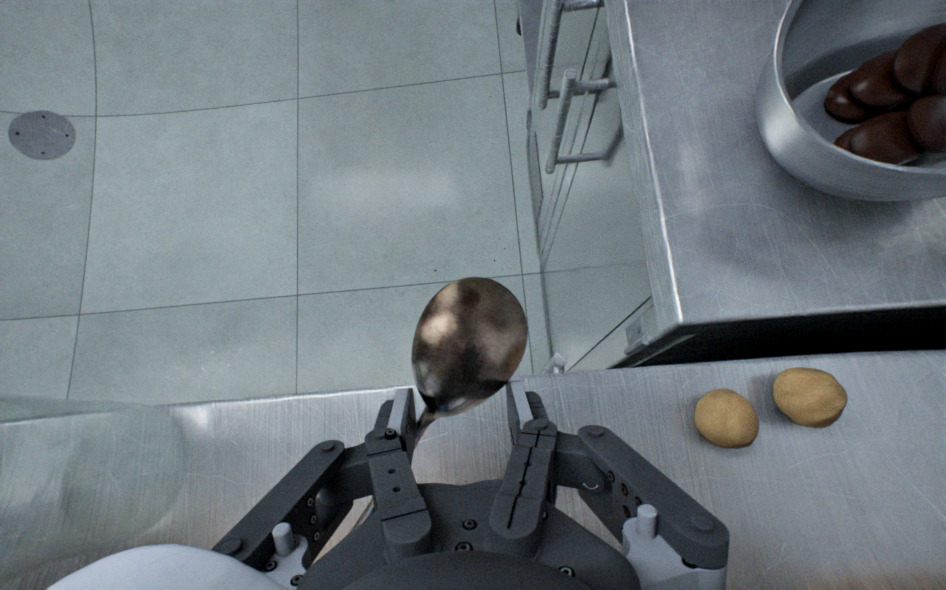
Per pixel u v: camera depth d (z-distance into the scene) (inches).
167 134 56.81
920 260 12.16
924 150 12.17
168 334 51.03
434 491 5.77
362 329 49.25
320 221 52.49
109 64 59.49
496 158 52.33
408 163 53.16
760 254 12.50
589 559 4.65
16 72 59.66
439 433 12.18
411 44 56.68
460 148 53.00
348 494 6.79
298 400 12.71
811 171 11.12
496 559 3.43
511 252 49.72
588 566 4.57
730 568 10.96
